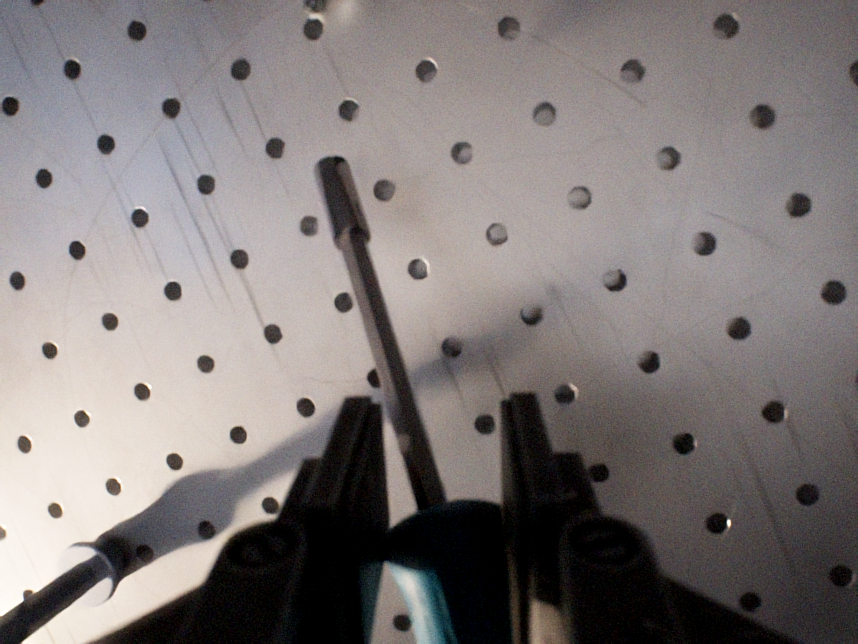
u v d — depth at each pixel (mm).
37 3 202
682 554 186
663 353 180
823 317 171
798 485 178
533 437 108
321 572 90
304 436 202
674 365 179
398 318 192
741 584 184
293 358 199
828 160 166
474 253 185
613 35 172
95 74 199
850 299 170
